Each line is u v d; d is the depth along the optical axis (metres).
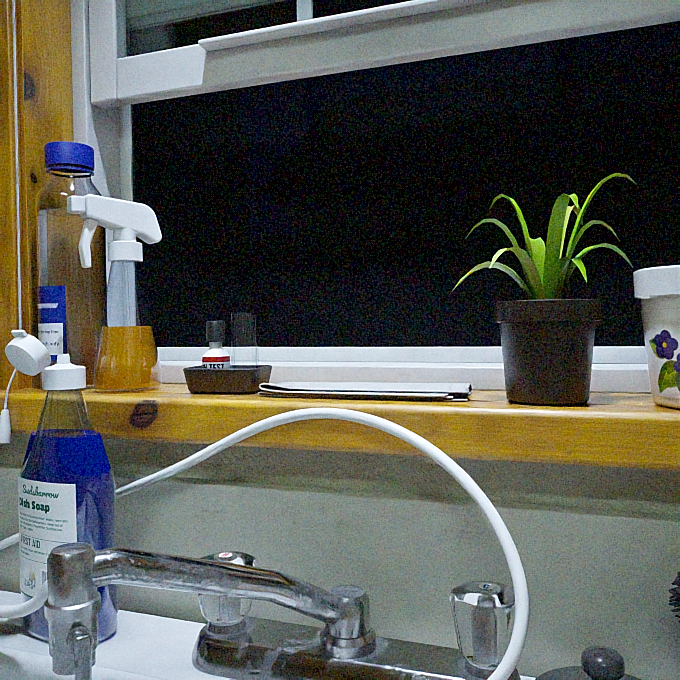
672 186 0.603
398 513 0.543
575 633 0.498
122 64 0.738
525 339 0.496
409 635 0.543
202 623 0.587
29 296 0.696
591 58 0.624
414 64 0.681
